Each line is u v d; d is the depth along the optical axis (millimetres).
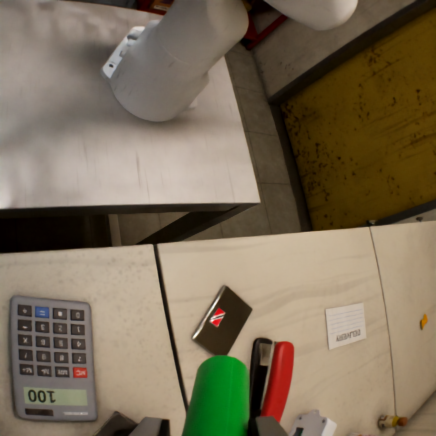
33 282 385
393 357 734
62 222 1294
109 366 408
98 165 520
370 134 1664
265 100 2128
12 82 466
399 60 1451
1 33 465
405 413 726
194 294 501
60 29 534
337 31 1645
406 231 900
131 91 545
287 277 603
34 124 476
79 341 382
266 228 1845
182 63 478
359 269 725
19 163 451
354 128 1741
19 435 316
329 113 1866
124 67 527
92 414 360
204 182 619
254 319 545
